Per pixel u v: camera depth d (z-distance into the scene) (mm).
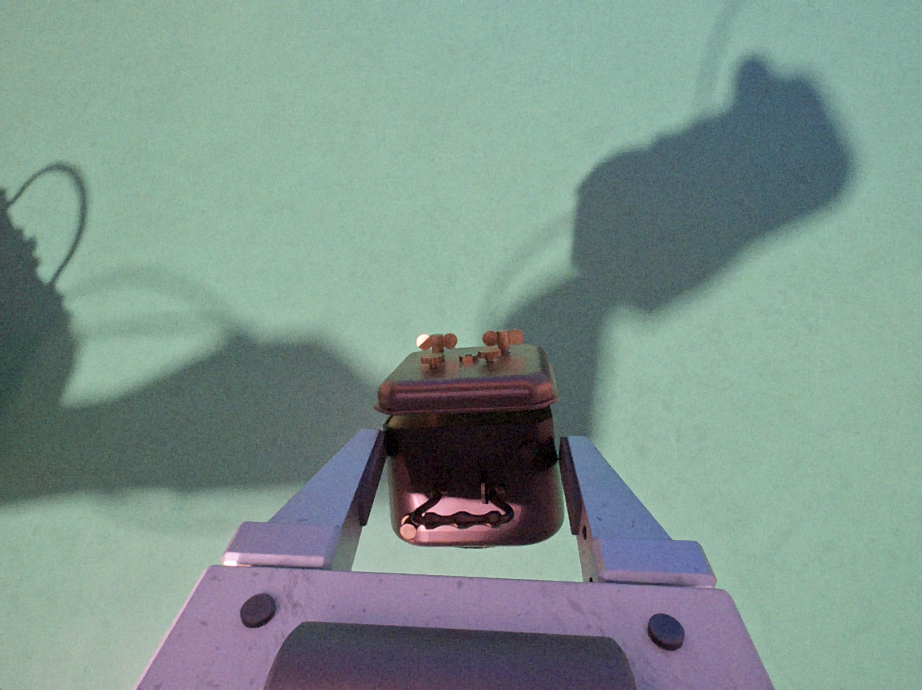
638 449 369
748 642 91
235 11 517
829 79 429
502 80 463
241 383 414
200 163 474
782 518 348
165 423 412
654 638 90
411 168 449
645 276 402
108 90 508
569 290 406
